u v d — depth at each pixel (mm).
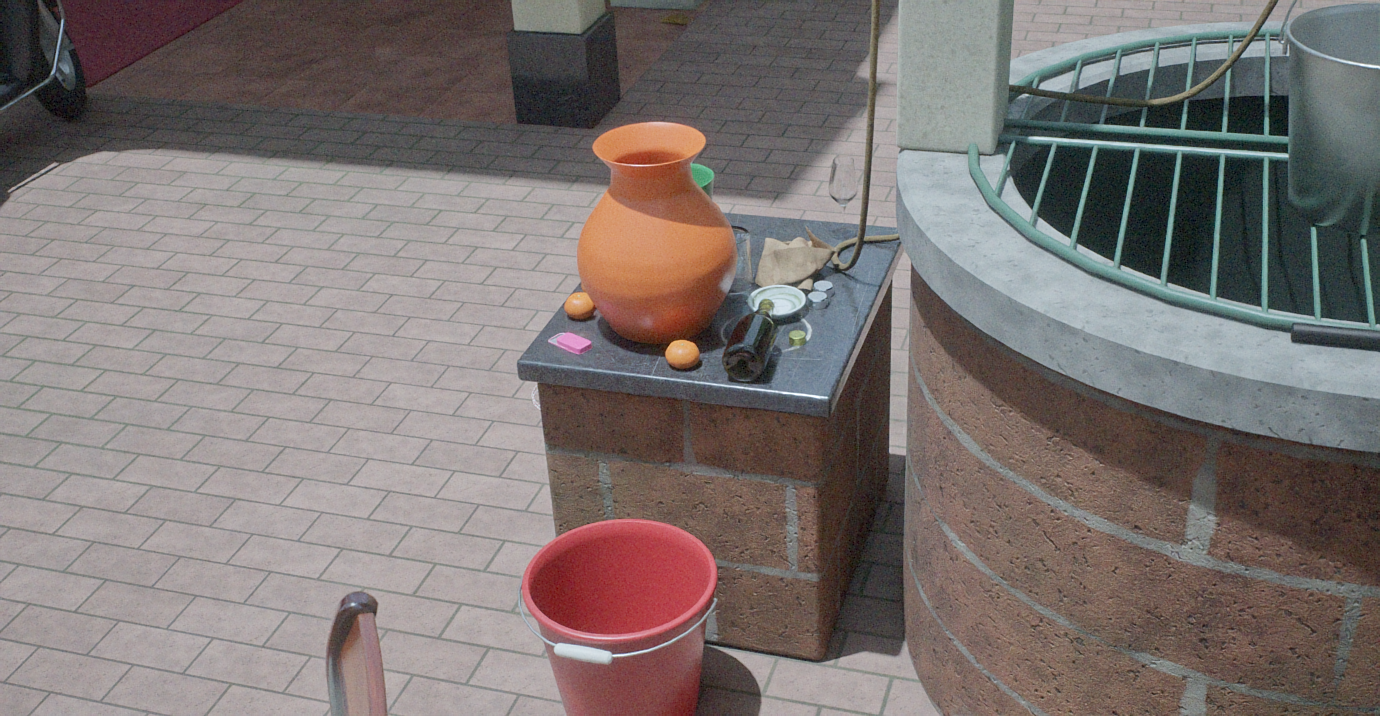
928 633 2529
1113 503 2010
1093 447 1994
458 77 5321
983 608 2311
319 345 3740
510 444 3321
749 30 5594
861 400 2726
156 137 4979
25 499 3234
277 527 3102
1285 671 1993
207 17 6040
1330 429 1773
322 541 3054
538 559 2498
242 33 5862
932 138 2355
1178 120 2741
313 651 2771
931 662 2540
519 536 3036
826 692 2613
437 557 2991
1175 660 2062
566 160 4646
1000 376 2094
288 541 3060
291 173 4667
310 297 3959
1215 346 1829
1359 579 1890
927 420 2354
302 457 3318
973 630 2357
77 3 6292
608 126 4864
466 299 3907
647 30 5652
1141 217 2824
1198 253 2889
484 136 4844
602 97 4890
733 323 2578
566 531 2692
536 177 4547
